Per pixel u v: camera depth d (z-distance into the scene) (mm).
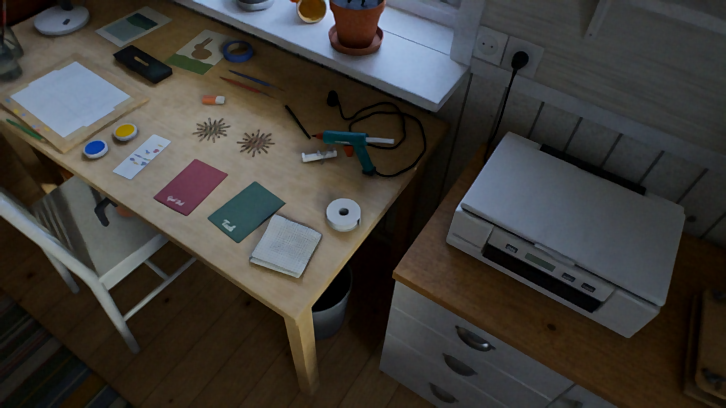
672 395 865
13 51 1447
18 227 1020
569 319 957
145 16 1595
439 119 1315
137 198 1097
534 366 988
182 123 1265
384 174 1175
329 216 1056
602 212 950
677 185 1069
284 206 1099
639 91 981
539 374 998
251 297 1770
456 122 1321
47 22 1517
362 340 1681
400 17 1295
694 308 965
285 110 1314
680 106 953
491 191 974
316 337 1648
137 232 1397
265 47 1504
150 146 1204
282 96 1352
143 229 1405
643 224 934
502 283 1005
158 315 1708
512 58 1069
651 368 897
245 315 1724
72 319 1683
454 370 1168
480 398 1249
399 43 1213
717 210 1052
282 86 1381
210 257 1004
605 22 930
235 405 1522
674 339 936
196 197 1103
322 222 1074
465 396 1296
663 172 1068
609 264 871
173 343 1645
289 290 962
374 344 1674
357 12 1074
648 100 982
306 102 1339
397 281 1078
